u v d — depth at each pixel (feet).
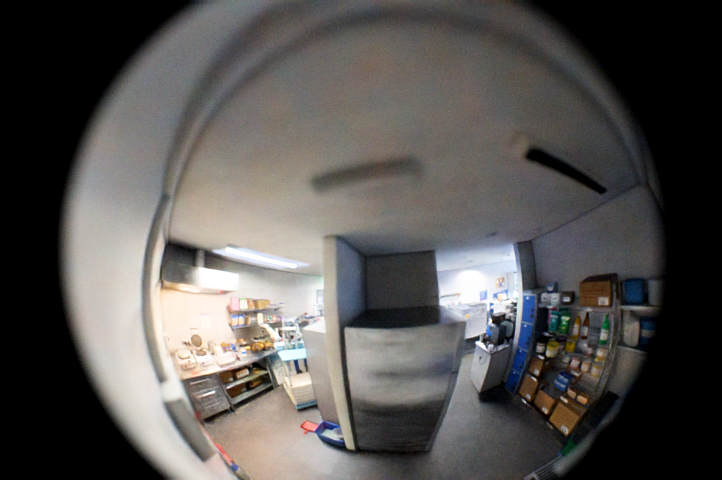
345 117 0.738
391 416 1.853
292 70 0.272
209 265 4.759
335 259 3.148
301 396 3.988
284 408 3.266
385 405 2.032
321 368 3.548
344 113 0.701
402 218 2.517
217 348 3.142
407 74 0.362
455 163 1.129
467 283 18.501
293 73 0.297
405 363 2.316
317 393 3.275
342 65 0.312
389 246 4.437
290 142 0.884
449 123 0.690
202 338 2.991
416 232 3.250
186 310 2.644
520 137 0.423
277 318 8.920
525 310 3.236
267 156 0.959
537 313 2.473
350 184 1.315
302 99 0.520
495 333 4.556
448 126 0.722
